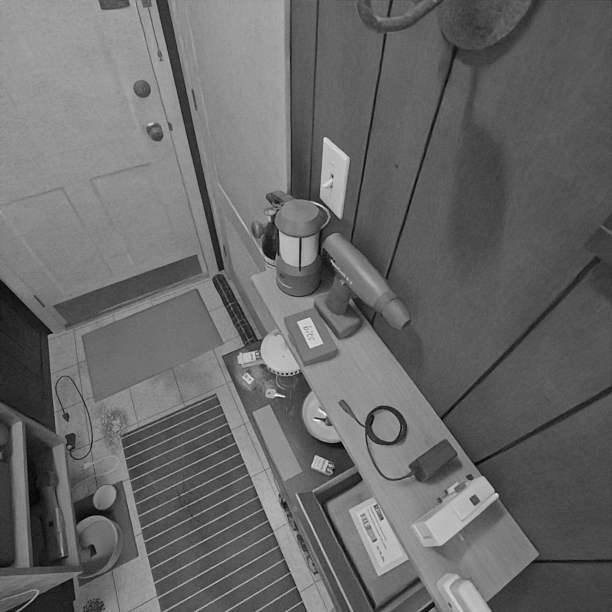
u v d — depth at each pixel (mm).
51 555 850
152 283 1948
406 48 331
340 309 595
